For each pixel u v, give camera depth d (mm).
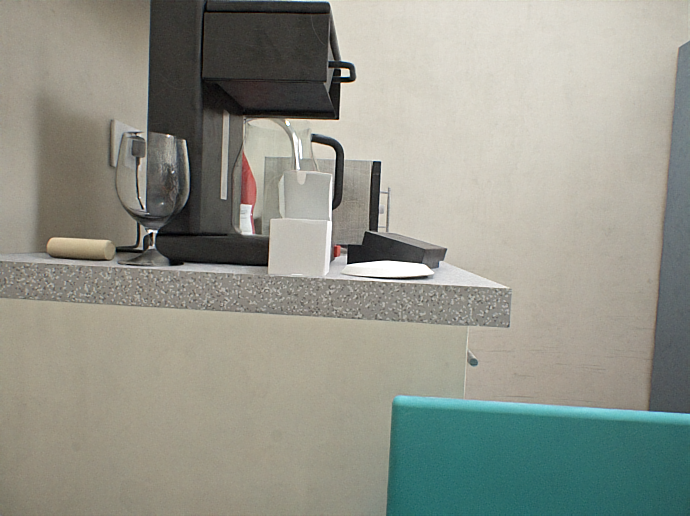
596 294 1968
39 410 489
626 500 370
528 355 2000
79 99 716
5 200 584
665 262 1861
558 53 1934
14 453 493
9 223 592
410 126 1992
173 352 475
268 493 475
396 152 2002
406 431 377
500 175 1974
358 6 1985
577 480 372
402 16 1974
